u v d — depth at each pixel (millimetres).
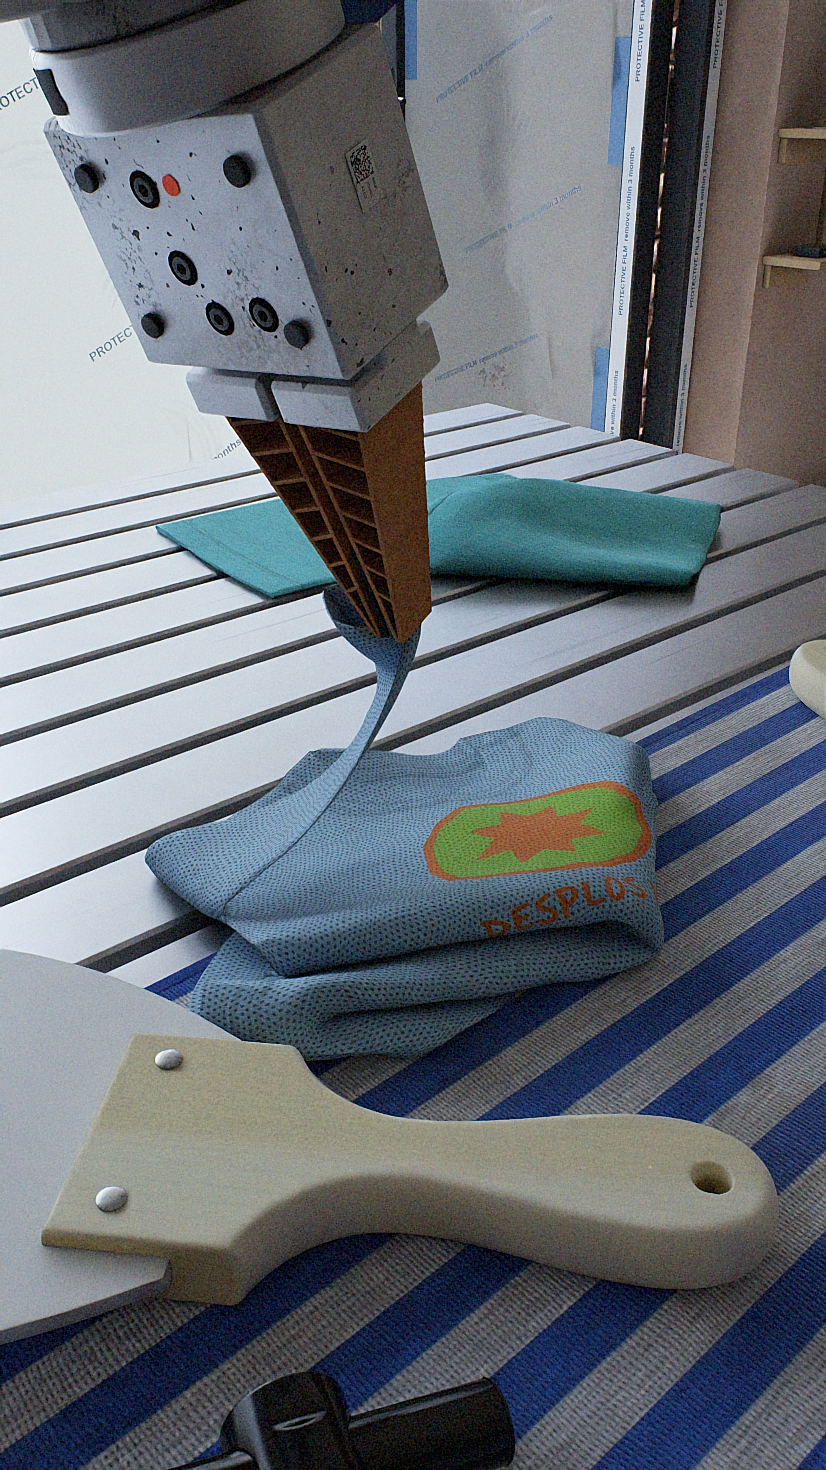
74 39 234
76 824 459
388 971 347
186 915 409
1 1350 263
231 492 836
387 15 3219
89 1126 299
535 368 3241
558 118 2938
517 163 3074
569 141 2935
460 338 3416
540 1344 264
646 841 400
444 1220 280
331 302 262
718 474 882
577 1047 346
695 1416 250
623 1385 256
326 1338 265
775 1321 269
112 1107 298
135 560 722
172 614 642
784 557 716
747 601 664
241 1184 277
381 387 288
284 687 563
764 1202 274
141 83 235
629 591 683
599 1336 266
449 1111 324
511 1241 277
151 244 278
